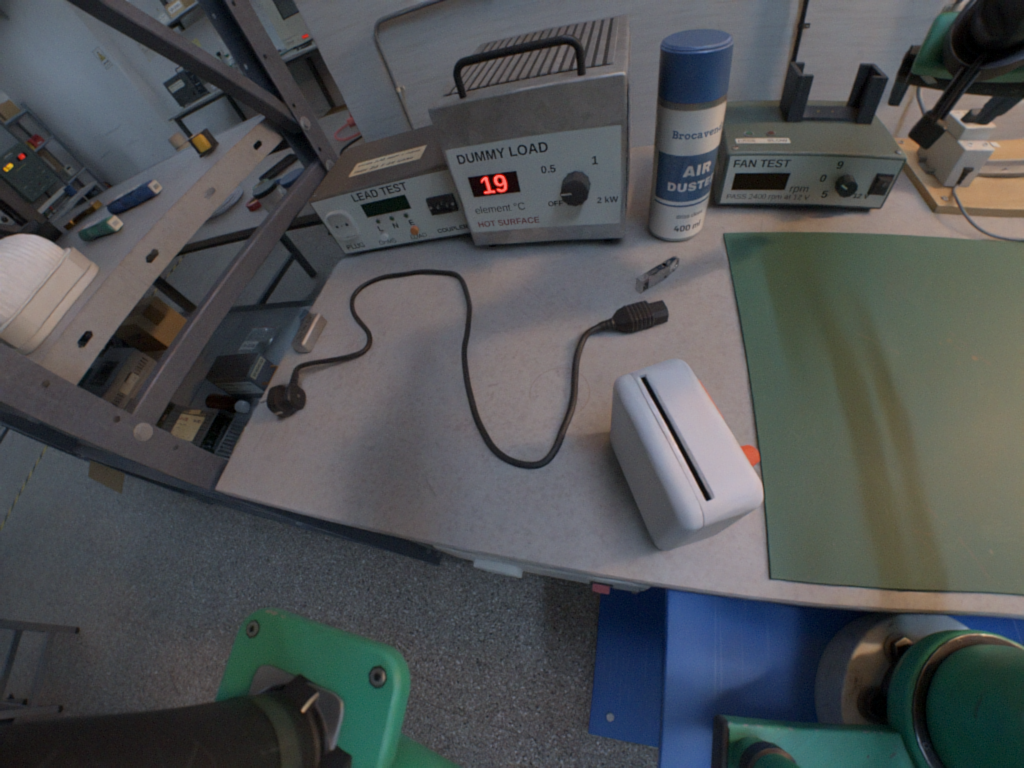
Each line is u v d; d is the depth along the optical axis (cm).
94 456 96.9
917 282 30.6
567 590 101.1
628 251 43.4
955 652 16.7
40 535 179.2
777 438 28.1
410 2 43.4
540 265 46.2
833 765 17.2
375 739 7.9
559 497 31.0
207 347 105.9
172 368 41.3
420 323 46.7
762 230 39.6
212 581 132.9
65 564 161.0
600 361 36.7
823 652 26.3
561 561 28.4
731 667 28.1
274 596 123.2
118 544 156.9
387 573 117.3
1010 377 23.7
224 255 284.7
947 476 22.5
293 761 7.0
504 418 36.4
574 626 96.0
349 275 57.1
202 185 45.5
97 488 183.0
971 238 31.2
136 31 31.8
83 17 246.7
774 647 27.8
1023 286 26.7
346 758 7.7
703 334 35.0
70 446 102.5
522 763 82.6
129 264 38.4
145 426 37.6
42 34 267.9
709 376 32.7
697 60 26.4
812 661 26.4
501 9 42.6
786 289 34.6
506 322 42.8
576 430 33.7
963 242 31.0
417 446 37.5
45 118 353.0
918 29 31.1
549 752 82.5
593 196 39.3
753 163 36.9
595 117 32.2
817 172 35.2
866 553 22.3
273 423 45.0
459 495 33.6
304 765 7.2
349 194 49.1
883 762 16.3
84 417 32.0
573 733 83.4
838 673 23.0
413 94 54.7
